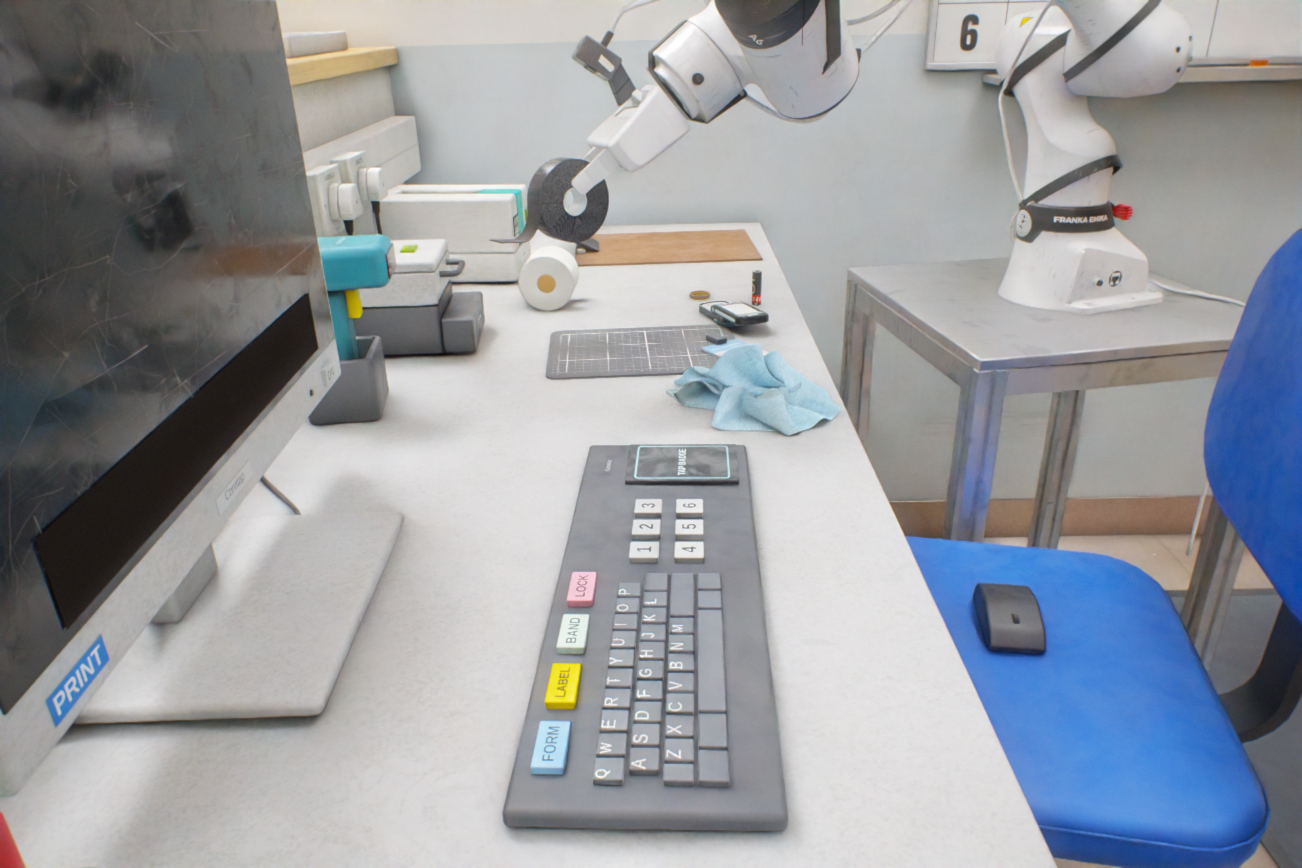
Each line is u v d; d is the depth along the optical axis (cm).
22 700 40.9
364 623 66.1
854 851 47.4
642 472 82.4
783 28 79.7
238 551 72.3
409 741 55.3
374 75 164.2
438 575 71.5
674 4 168.3
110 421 48.2
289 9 169.0
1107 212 126.9
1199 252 186.9
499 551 74.5
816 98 87.4
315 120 135.8
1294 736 154.5
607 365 111.9
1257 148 178.3
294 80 123.2
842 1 168.0
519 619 66.1
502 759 53.8
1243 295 190.5
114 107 49.5
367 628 65.5
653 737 52.4
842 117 176.4
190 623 63.8
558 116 176.6
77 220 45.9
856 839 48.0
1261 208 183.1
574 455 90.2
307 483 86.1
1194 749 84.5
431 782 52.3
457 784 52.1
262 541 73.6
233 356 63.3
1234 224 184.4
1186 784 80.8
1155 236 185.6
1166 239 185.8
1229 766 82.7
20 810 51.0
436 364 114.4
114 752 54.9
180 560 55.4
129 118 51.0
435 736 55.6
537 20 169.6
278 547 72.7
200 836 49.1
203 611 65.1
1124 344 116.5
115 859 47.9
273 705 56.3
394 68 173.2
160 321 53.7
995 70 172.7
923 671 60.0
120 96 50.1
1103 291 130.5
